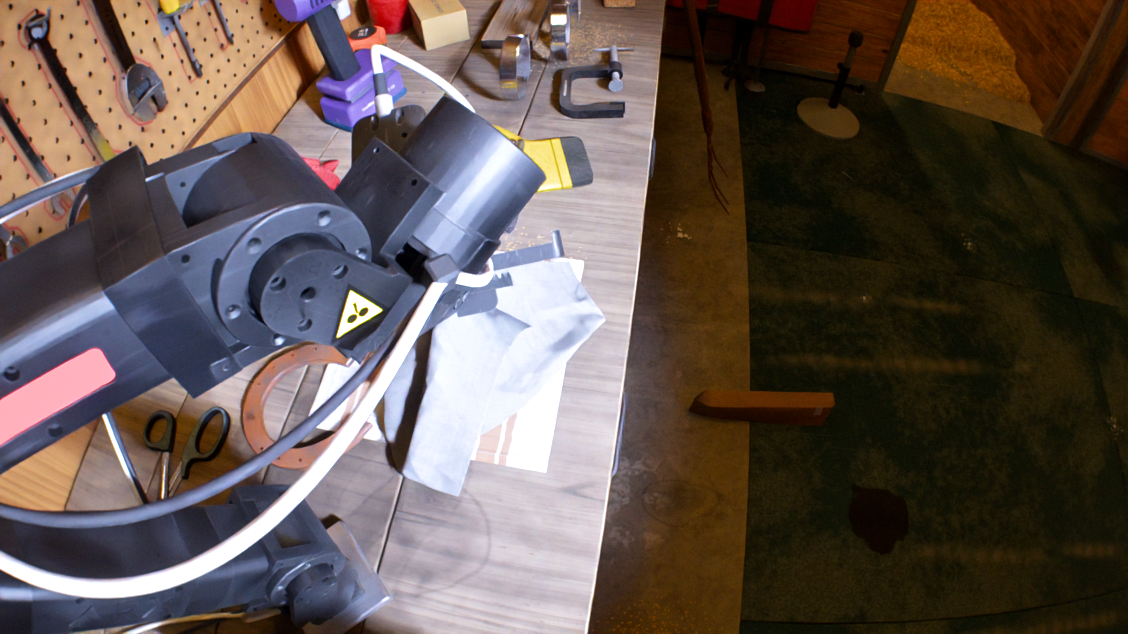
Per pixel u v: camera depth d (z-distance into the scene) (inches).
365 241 7.36
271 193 6.20
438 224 8.60
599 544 17.06
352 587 15.08
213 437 18.88
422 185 8.04
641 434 56.12
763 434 55.79
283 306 6.49
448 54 34.27
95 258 5.10
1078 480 49.25
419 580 16.26
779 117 87.67
